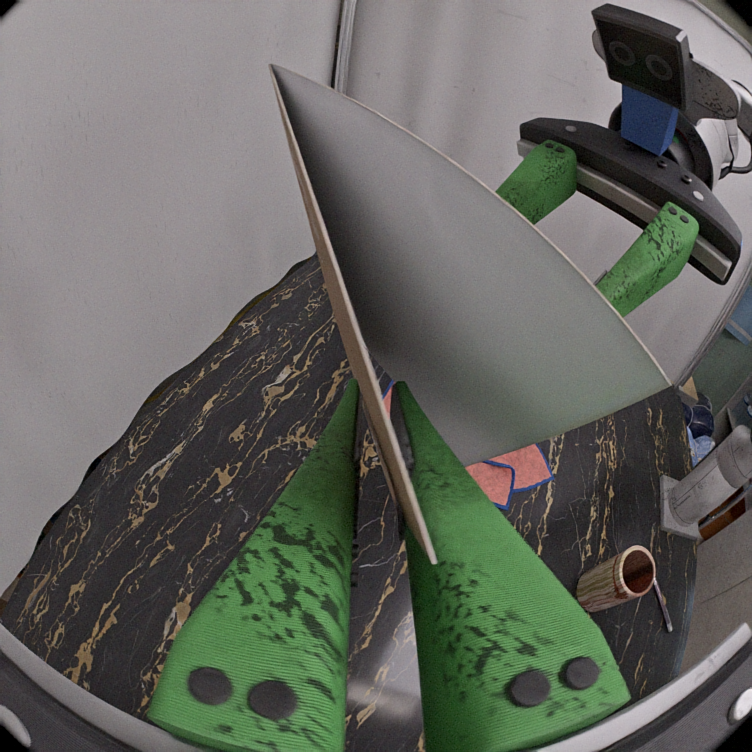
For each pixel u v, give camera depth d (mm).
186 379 576
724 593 651
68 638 237
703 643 577
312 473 62
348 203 91
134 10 164
